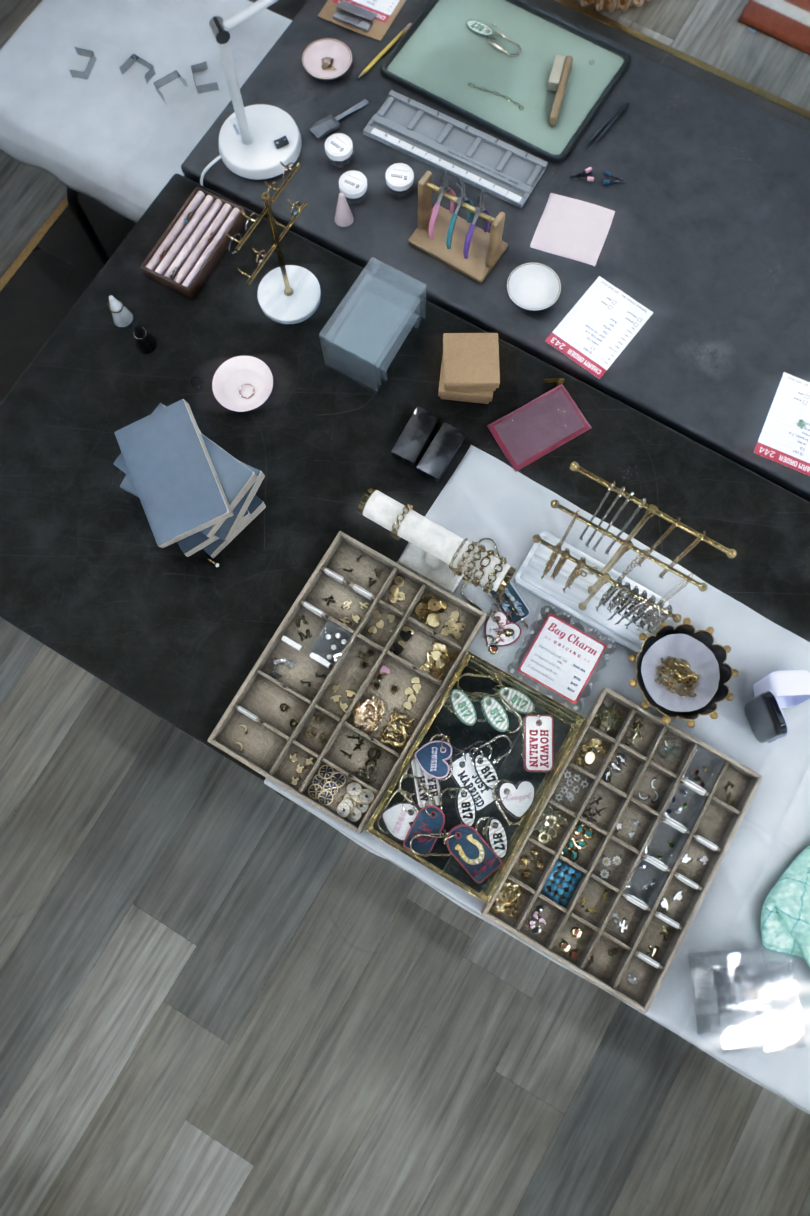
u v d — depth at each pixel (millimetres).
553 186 1445
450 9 1525
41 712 2142
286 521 1311
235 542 1303
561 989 1993
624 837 1199
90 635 1271
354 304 1395
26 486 1325
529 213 1432
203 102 1698
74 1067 1955
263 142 1438
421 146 1458
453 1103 1938
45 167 1750
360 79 1496
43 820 2082
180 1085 1947
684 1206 1888
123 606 1281
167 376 1367
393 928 2025
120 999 1989
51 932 2023
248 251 1418
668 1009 1152
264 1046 1966
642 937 1169
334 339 1380
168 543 1217
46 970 2003
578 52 1503
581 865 1191
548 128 1466
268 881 2049
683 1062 1956
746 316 1388
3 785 2101
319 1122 1929
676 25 2620
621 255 1414
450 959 2009
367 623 1269
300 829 2077
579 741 1204
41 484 1325
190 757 2116
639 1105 1935
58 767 2111
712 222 1428
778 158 1458
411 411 1352
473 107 1476
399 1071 1953
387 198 1440
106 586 1288
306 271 1394
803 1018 1148
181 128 1684
